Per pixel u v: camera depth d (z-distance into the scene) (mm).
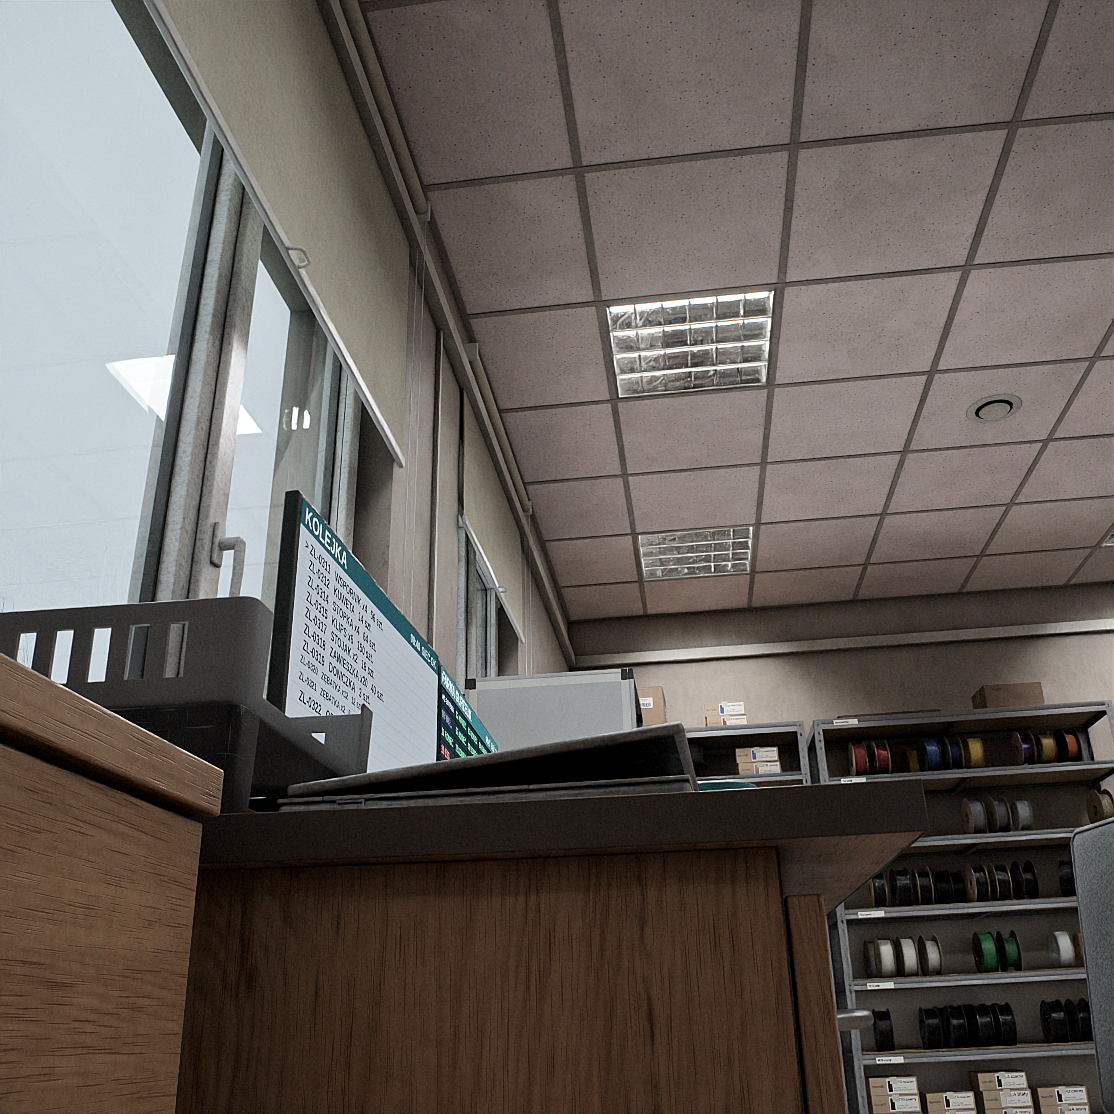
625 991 483
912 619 5853
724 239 3156
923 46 2519
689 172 2899
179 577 1536
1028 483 4665
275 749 666
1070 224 3112
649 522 4942
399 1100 476
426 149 2798
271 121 1741
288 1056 490
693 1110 458
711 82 2615
